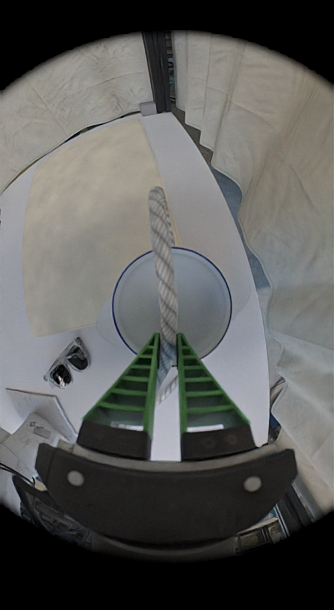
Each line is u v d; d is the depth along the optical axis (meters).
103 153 0.227
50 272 0.231
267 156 0.115
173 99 0.943
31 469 0.091
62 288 0.229
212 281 0.185
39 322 0.232
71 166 0.231
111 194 0.225
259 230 0.170
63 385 0.226
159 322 0.214
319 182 0.059
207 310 0.203
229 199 1.020
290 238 0.129
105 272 0.225
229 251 0.219
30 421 0.200
